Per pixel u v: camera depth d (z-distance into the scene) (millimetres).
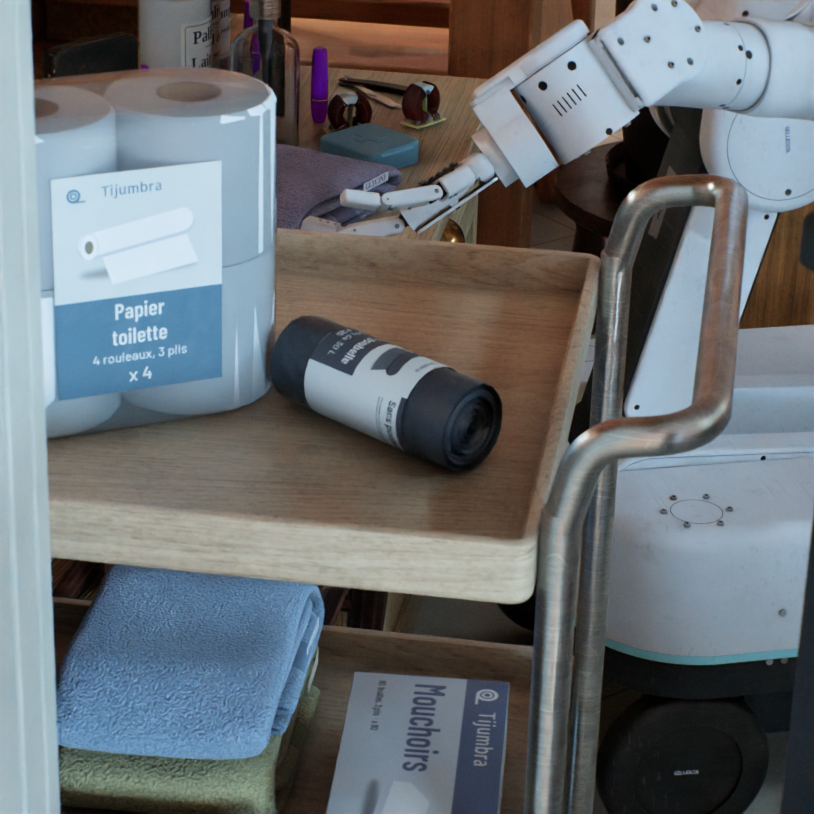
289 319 1706
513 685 1903
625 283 1732
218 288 1518
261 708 1696
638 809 2538
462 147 2776
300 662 1790
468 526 1429
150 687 1711
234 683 1712
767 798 2665
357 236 1780
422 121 2827
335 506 1448
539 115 2015
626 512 2445
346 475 1486
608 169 3788
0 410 1070
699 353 1420
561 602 1376
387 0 3561
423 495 1464
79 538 1392
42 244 1460
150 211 1478
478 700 1764
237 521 1371
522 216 3203
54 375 1498
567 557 1364
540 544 1370
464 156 2748
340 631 1917
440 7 3551
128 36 2442
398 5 3559
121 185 1463
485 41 3111
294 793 1759
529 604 2939
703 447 2558
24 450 1113
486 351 1665
